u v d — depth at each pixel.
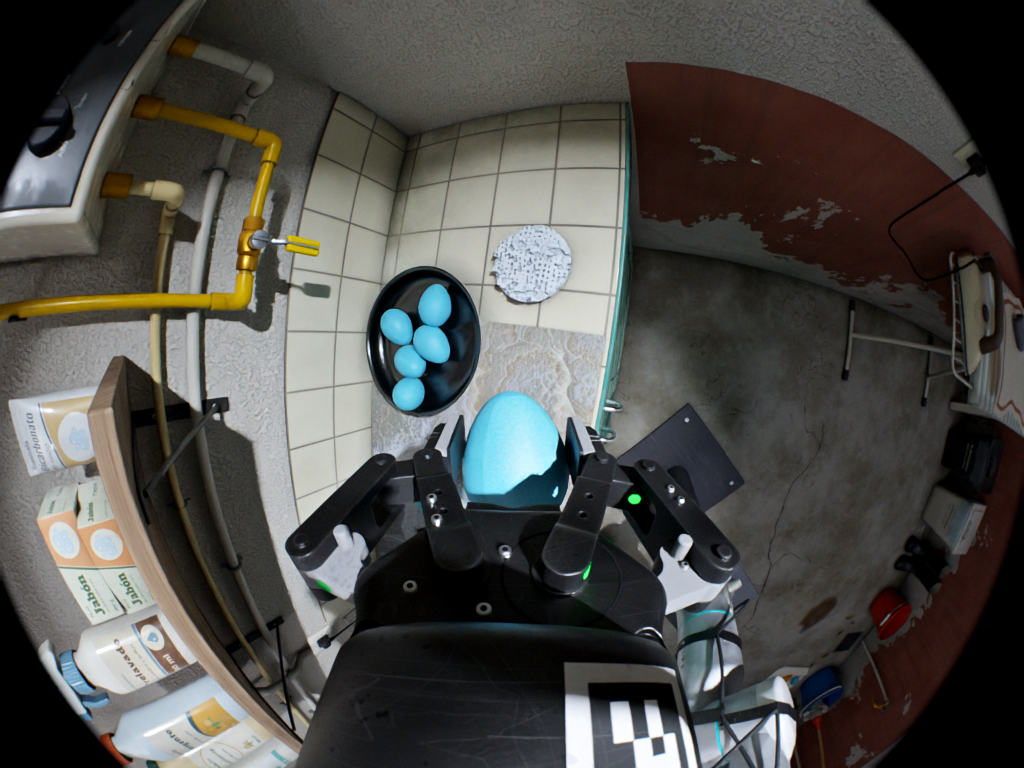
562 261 0.444
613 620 0.055
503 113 0.457
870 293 0.605
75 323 0.119
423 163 0.546
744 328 1.003
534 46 0.273
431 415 0.596
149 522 0.116
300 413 0.499
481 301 0.525
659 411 1.200
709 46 0.176
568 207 0.440
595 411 0.463
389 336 0.553
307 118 0.343
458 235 0.529
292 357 0.465
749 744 0.110
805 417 0.903
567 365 0.472
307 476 0.527
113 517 0.085
